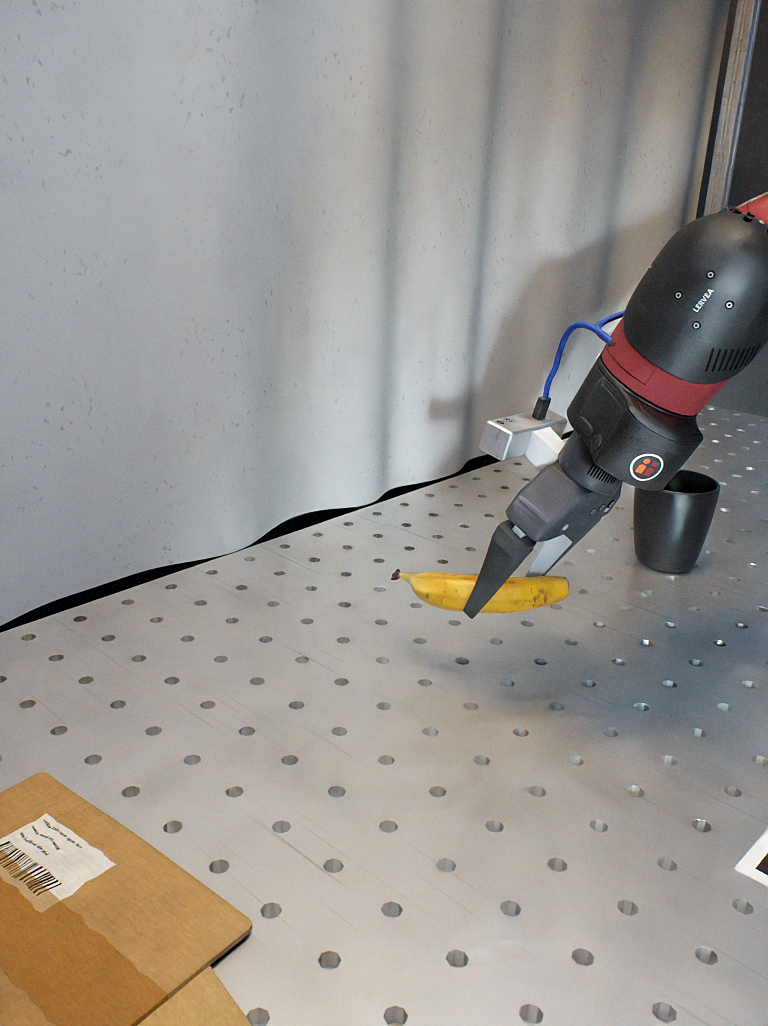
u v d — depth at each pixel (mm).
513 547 677
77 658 785
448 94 1079
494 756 677
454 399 1246
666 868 586
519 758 676
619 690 769
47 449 834
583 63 1260
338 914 529
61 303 805
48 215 774
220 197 873
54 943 493
